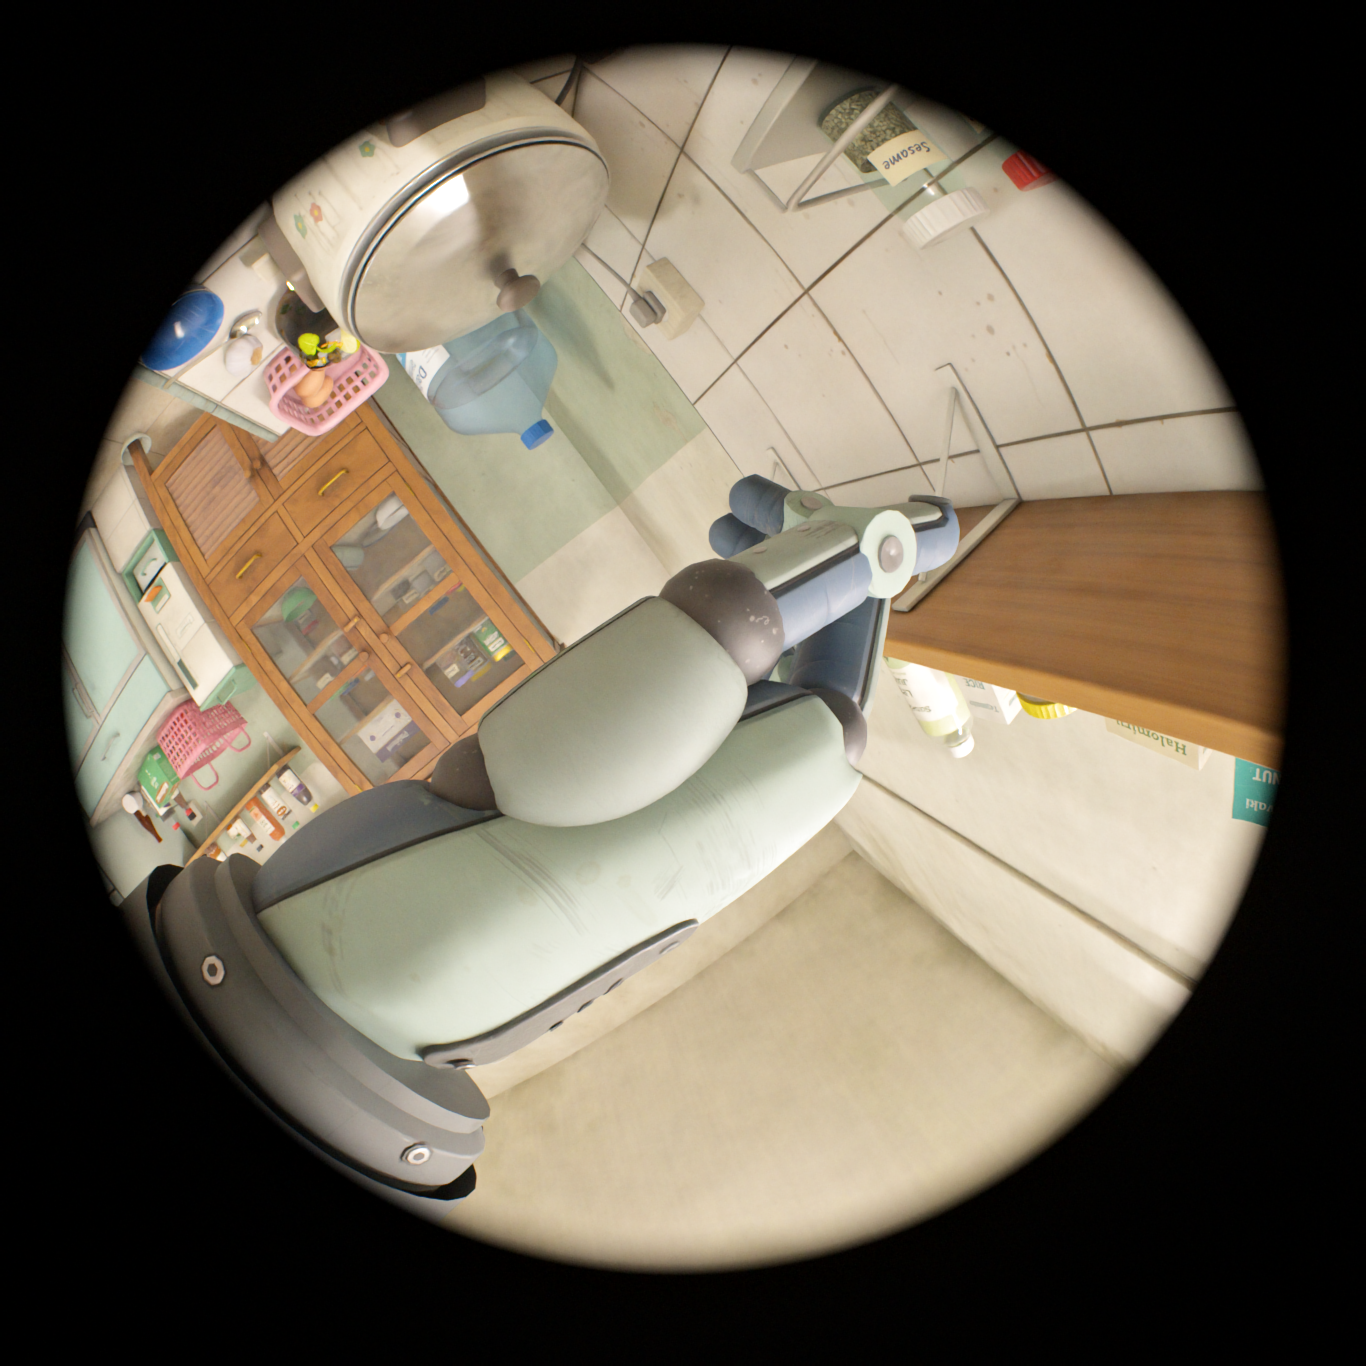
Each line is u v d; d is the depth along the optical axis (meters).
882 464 0.523
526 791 0.057
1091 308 0.211
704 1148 1.577
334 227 0.239
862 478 0.575
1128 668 0.183
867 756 1.334
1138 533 0.241
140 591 1.145
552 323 1.056
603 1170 1.656
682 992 2.479
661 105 0.324
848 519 0.080
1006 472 0.374
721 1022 2.167
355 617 1.262
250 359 0.401
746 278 0.468
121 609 1.037
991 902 1.156
